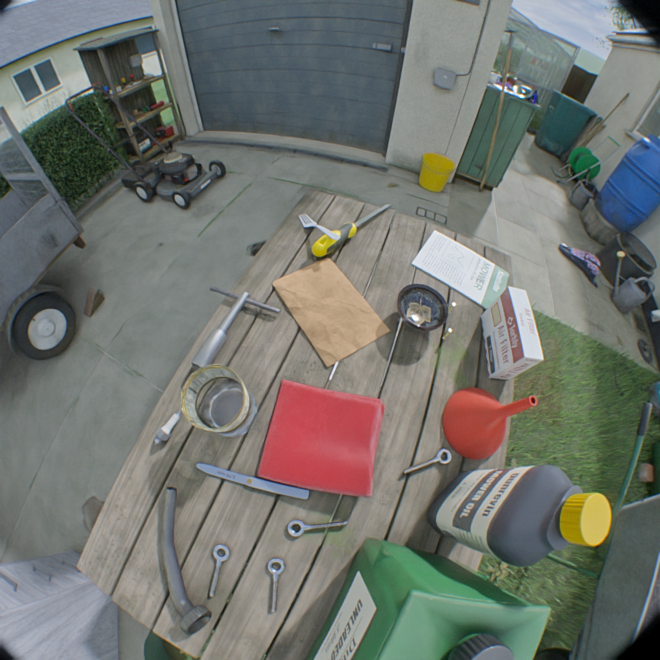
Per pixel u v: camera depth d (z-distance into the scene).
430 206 1.869
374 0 1.120
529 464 0.963
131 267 1.541
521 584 0.686
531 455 0.931
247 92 2.134
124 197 1.999
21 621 0.246
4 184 1.145
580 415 1.057
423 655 0.104
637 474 0.809
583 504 0.116
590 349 1.225
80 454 0.961
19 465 0.875
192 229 1.706
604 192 1.597
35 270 0.982
